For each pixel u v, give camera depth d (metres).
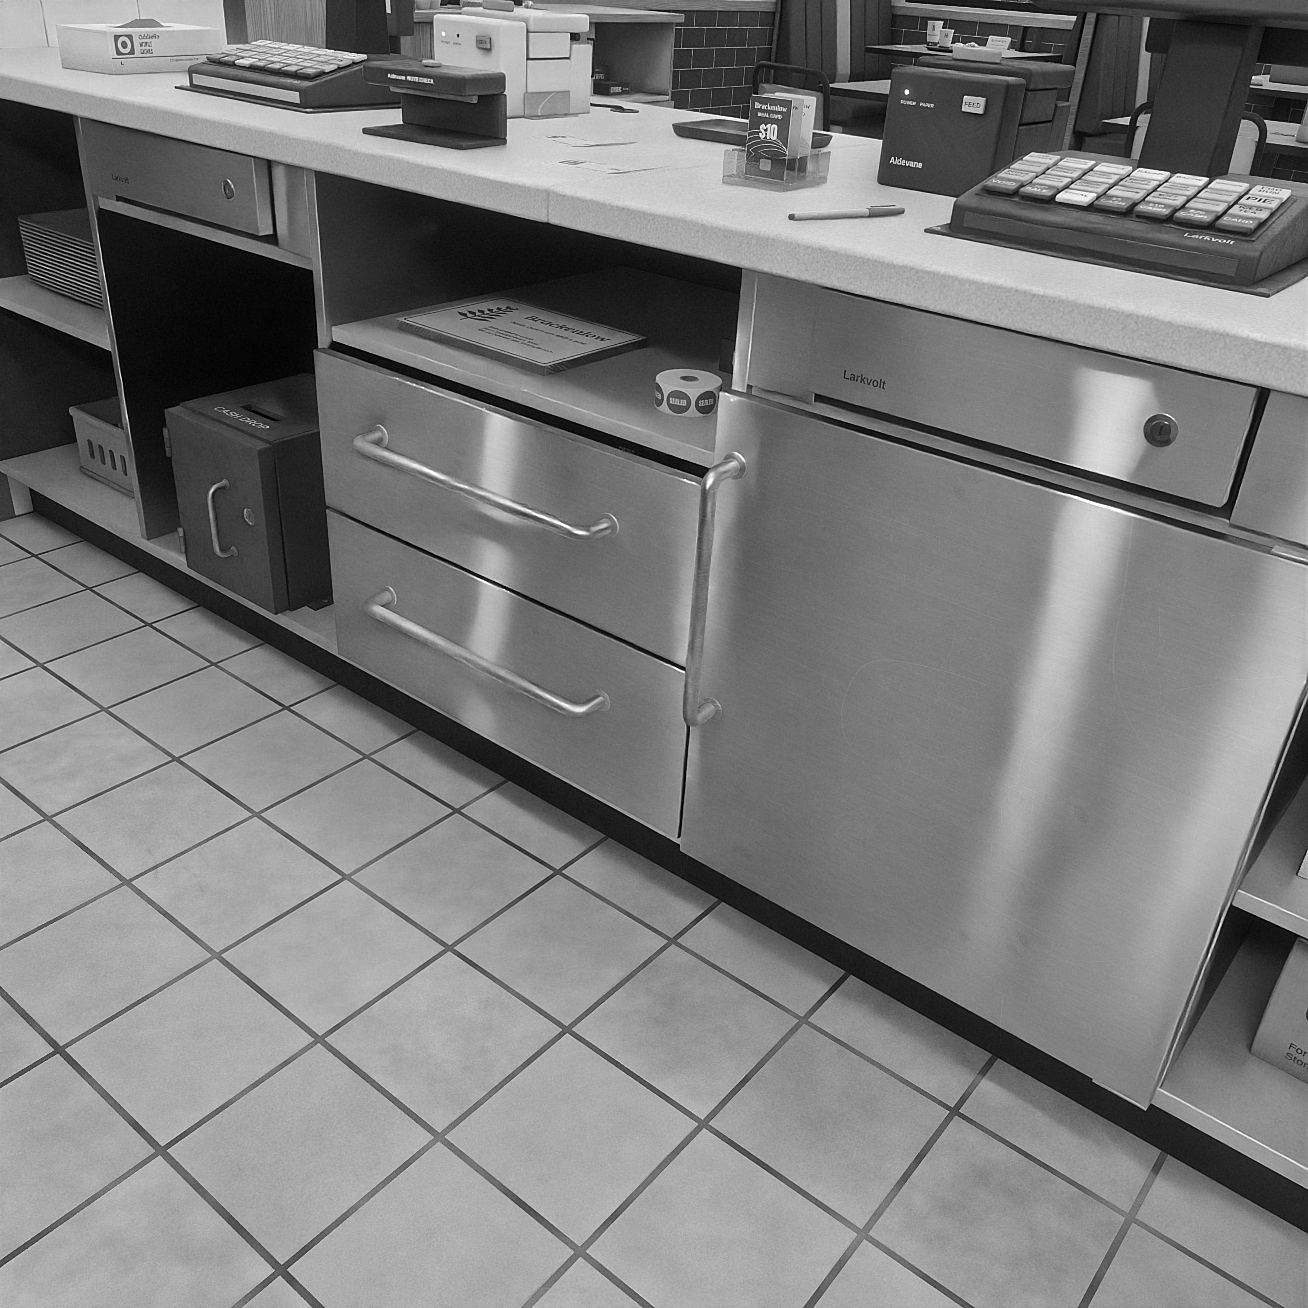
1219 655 1.053
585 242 2.064
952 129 1.384
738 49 6.863
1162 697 1.099
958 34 7.559
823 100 3.855
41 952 1.543
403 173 1.456
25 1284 1.169
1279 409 0.978
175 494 2.285
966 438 1.187
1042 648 1.157
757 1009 1.529
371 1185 1.283
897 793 1.329
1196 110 1.203
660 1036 1.482
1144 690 1.107
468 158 1.461
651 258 2.109
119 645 2.204
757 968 1.591
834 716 1.347
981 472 1.132
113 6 2.439
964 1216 1.291
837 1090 1.426
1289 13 1.089
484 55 1.771
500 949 1.594
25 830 1.747
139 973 1.522
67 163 2.455
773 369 1.267
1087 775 1.175
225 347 2.258
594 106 1.982
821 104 3.883
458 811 1.842
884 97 4.318
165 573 2.390
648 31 5.630
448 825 1.811
